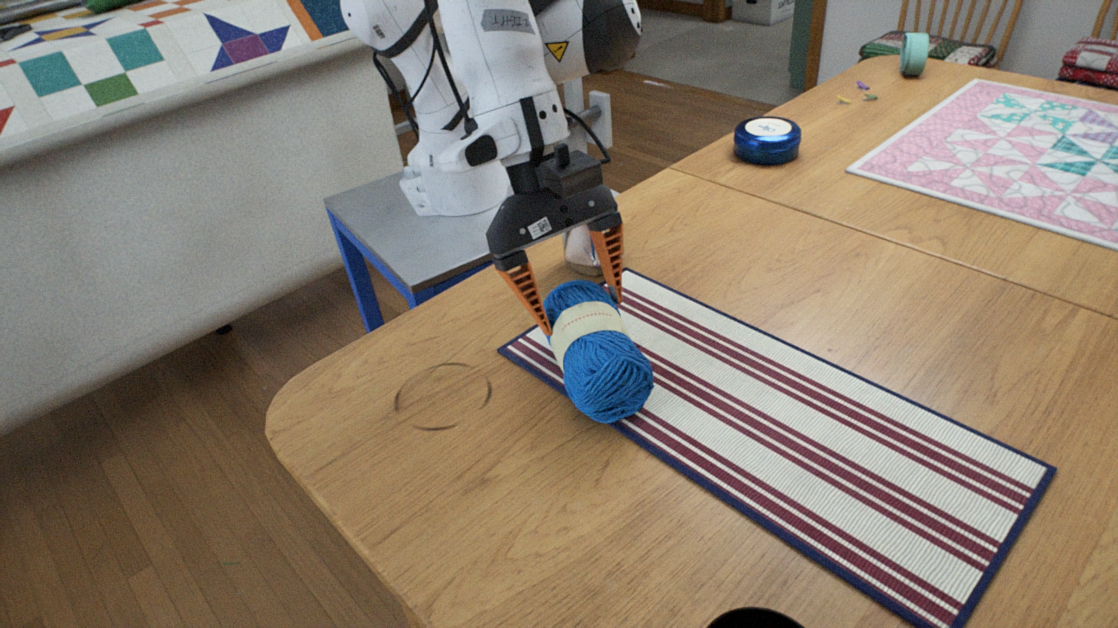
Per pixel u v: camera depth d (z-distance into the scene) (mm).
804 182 1083
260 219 1713
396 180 1302
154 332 1645
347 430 735
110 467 1785
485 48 627
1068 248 881
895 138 1171
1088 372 704
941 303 816
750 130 1148
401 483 671
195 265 1639
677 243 973
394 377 797
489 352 818
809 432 671
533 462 678
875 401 695
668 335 807
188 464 1770
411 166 1203
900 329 785
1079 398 677
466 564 593
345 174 1820
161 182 1506
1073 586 525
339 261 1937
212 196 1604
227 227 1663
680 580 563
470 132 677
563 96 3672
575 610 550
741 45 4110
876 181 1066
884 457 638
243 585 1471
